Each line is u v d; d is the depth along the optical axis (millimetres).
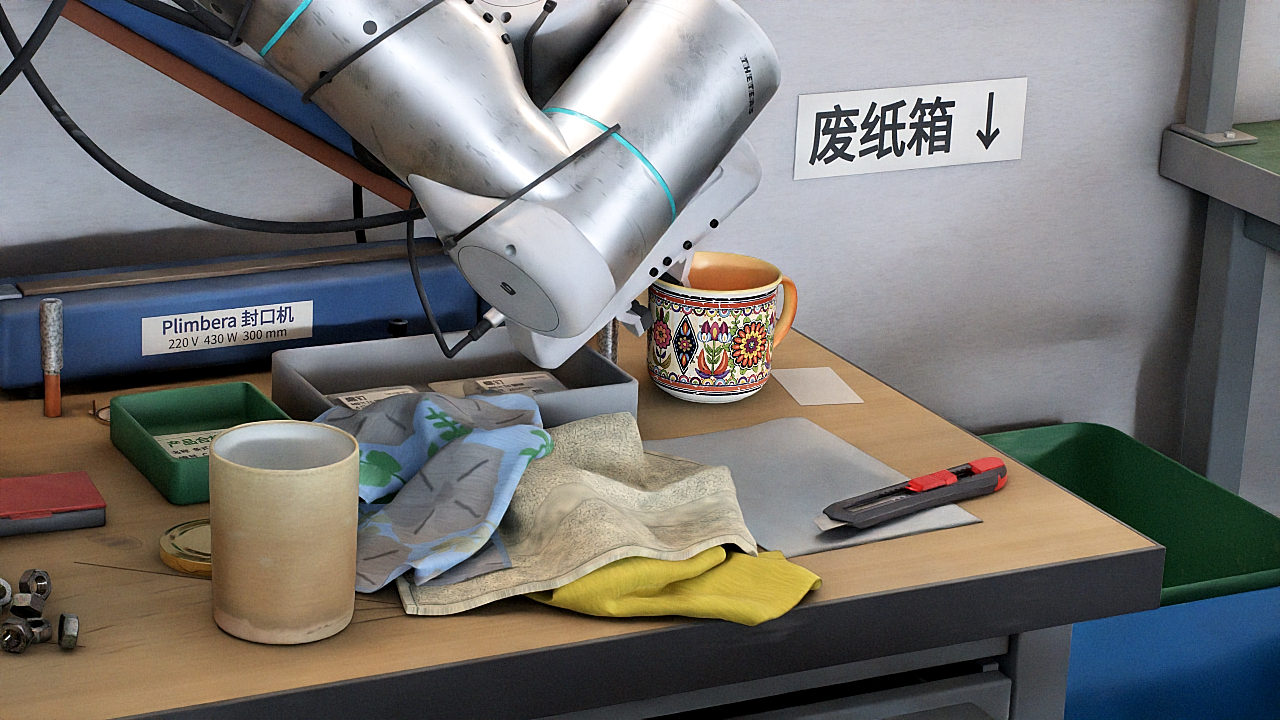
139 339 2024
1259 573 2353
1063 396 2683
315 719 1609
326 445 1688
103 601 1699
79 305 2000
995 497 1918
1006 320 2629
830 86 2473
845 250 2529
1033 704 1895
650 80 1740
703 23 1758
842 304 2544
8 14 2138
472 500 1784
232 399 1967
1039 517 1889
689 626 1704
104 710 1568
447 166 1704
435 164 1706
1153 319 2704
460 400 1887
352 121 1714
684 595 1711
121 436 1910
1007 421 2663
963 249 2584
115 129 2201
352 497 1651
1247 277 2640
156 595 1711
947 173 2553
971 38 2522
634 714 1768
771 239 2491
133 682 1601
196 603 1703
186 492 1836
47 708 1567
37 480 1826
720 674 1724
